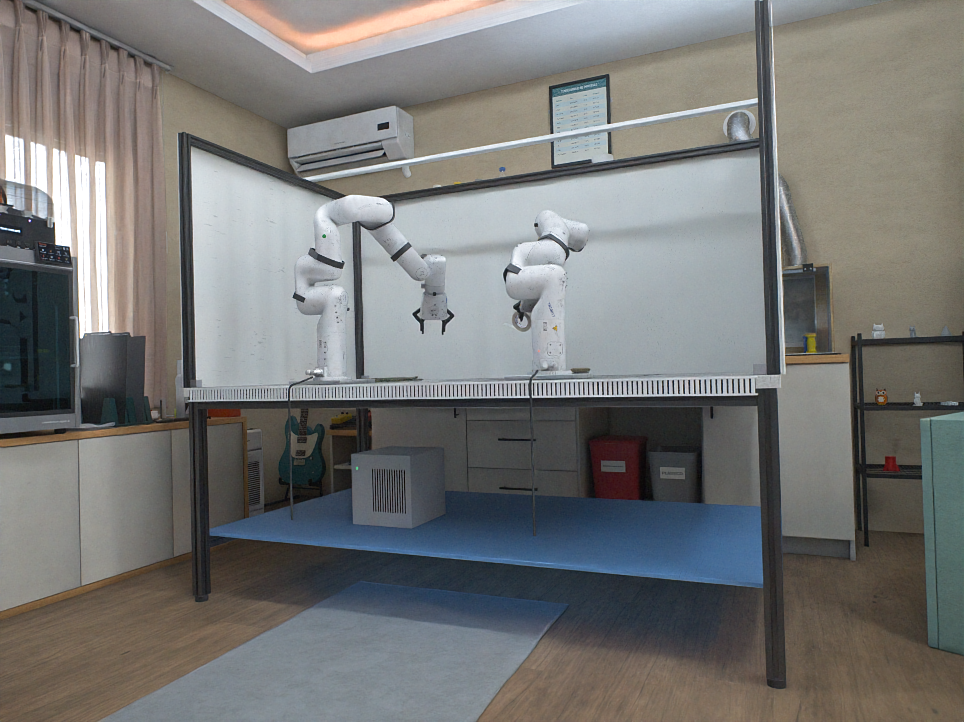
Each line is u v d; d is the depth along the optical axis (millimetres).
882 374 3076
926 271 3006
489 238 3072
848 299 3132
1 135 2703
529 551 2005
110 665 1837
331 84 3780
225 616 2194
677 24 3224
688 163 2723
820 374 2653
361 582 2502
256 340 2700
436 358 3186
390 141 3944
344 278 3274
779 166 3254
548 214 2075
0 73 2708
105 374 2746
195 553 2351
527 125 3791
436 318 2576
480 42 3347
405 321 3250
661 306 2770
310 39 3671
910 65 3031
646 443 3221
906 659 1740
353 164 4137
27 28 2863
